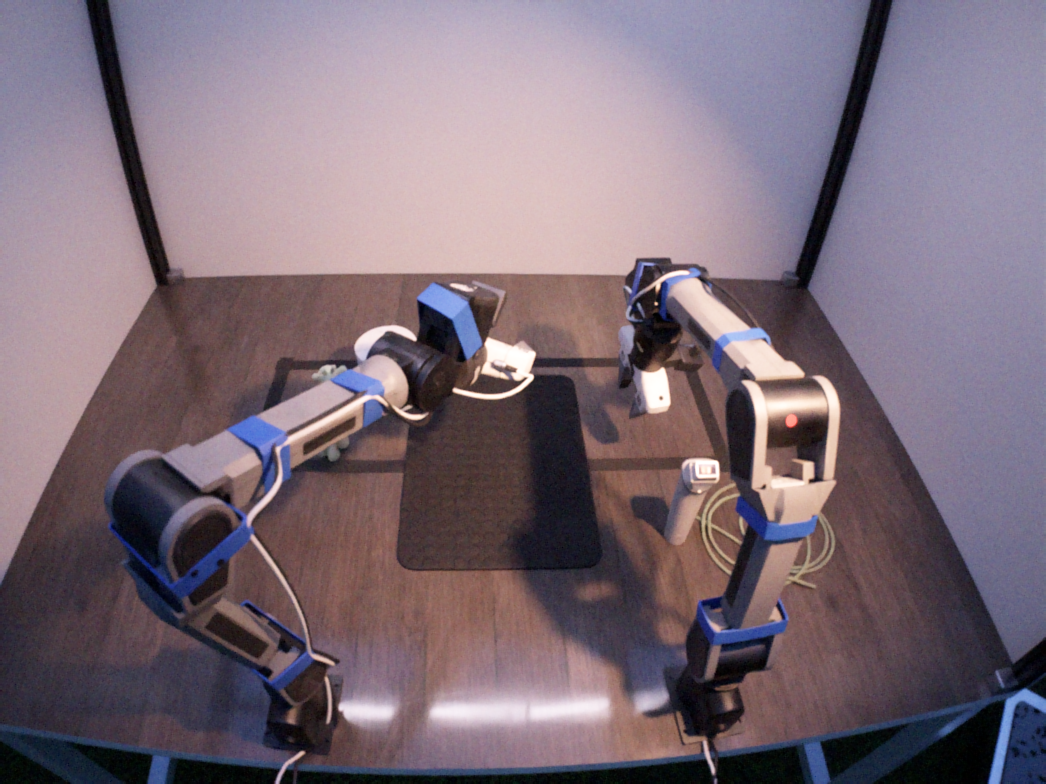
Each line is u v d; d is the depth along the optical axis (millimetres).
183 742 663
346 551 884
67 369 998
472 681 755
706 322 659
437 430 1058
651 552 904
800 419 527
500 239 1357
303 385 1129
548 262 1400
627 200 1308
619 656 785
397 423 1072
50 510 890
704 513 946
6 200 802
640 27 1076
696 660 654
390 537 906
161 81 1079
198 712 693
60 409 975
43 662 708
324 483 971
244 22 1026
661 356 857
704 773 1406
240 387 1118
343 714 712
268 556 469
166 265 1333
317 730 688
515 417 1087
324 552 881
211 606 471
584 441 1059
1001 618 787
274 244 1333
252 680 733
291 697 600
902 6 973
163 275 1328
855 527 939
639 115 1189
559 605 838
